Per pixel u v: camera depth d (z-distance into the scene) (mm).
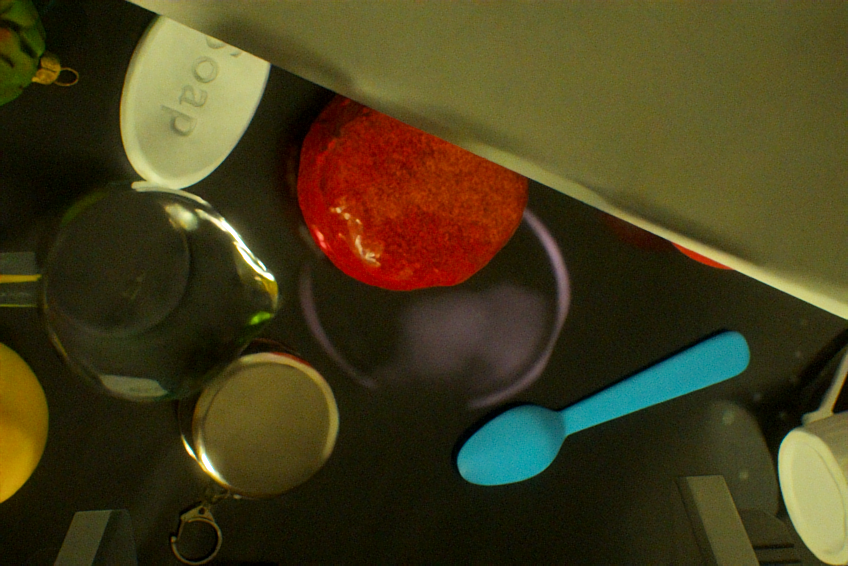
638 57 163
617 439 754
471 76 158
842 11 170
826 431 740
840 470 723
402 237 642
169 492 688
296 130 685
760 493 784
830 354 786
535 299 731
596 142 163
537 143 161
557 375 740
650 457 761
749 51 167
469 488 733
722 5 165
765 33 167
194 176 644
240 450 659
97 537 210
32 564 212
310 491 709
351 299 703
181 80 641
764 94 168
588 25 161
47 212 656
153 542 689
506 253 724
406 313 712
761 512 214
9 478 608
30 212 654
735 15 166
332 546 716
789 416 783
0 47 584
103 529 212
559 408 743
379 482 719
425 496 727
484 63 158
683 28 164
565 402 743
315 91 685
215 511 696
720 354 759
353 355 707
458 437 728
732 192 169
